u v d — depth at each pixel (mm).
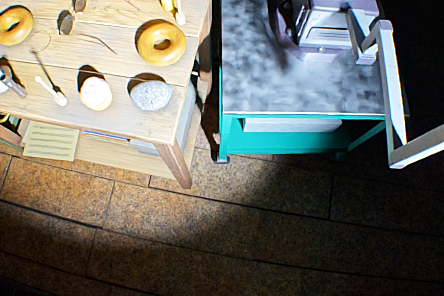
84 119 598
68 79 625
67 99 611
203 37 984
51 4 689
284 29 816
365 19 632
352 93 813
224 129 907
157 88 584
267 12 888
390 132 464
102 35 661
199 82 1275
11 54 643
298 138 1170
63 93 615
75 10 650
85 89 561
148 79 630
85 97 564
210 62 1155
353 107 800
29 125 1185
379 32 521
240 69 824
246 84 810
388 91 480
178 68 639
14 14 642
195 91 1150
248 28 867
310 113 791
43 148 1152
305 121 1083
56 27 667
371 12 642
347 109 798
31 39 656
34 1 692
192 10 688
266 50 845
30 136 1165
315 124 1094
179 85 629
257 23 873
